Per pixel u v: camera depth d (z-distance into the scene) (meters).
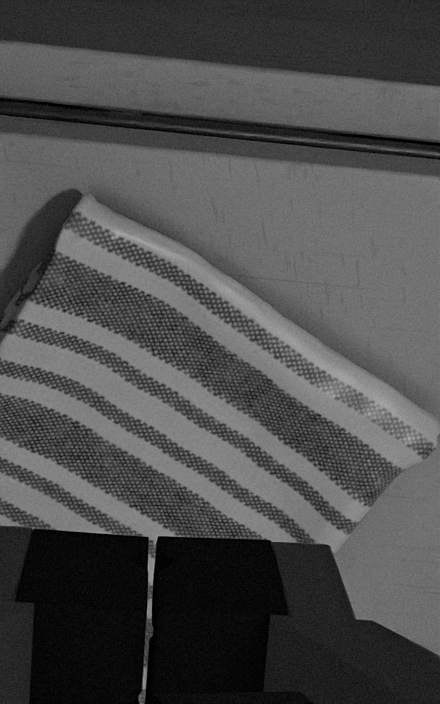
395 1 0.618
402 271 0.490
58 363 0.489
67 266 0.464
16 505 0.521
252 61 0.489
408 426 0.497
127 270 0.470
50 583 0.096
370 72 0.493
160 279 0.475
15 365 0.480
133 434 0.506
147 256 0.469
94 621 0.093
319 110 0.489
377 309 0.497
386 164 0.480
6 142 0.467
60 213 0.479
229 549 0.105
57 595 0.094
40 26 0.501
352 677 0.086
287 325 0.484
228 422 0.504
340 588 0.099
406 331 0.501
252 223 0.481
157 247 0.469
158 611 0.094
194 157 0.470
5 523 0.525
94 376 0.497
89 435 0.508
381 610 0.561
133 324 0.484
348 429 0.495
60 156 0.469
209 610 0.094
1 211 0.478
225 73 0.482
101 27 0.510
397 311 0.498
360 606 0.560
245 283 0.492
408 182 0.474
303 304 0.496
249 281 0.492
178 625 0.094
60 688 0.094
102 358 0.493
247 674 0.095
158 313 0.483
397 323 0.500
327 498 0.509
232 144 0.481
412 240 0.485
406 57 0.521
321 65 0.495
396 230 0.483
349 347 0.504
